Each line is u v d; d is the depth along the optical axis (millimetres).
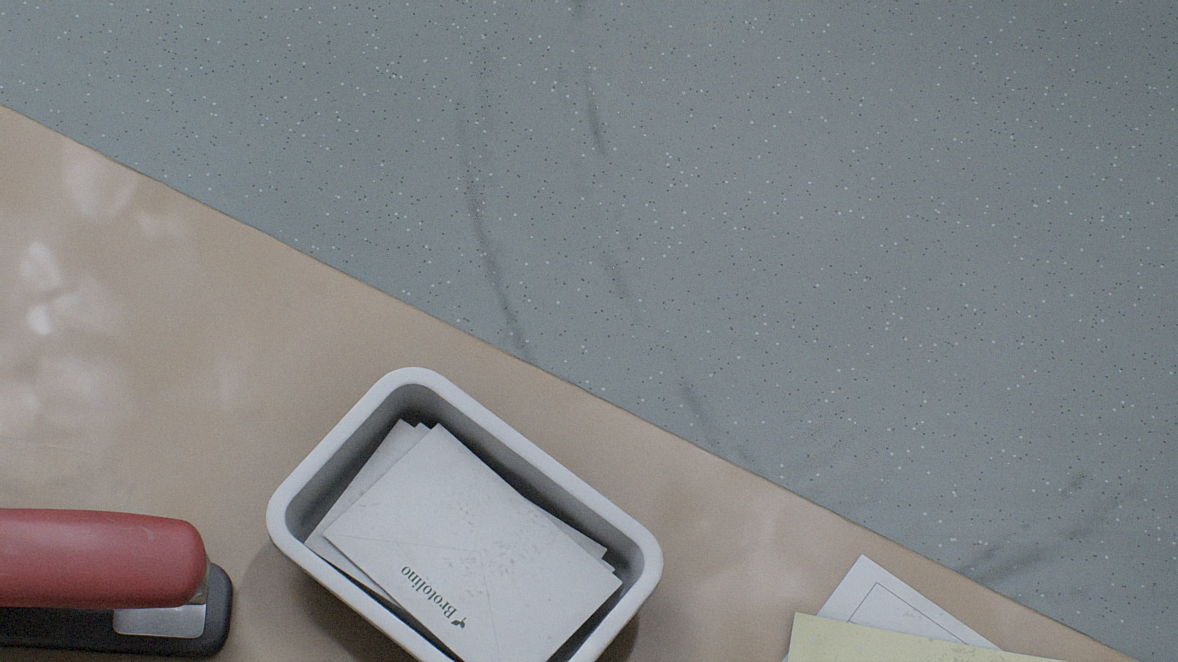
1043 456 1871
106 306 1060
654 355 1888
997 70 2011
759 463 1856
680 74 1993
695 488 1040
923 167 1969
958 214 1953
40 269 1065
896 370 1894
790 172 1961
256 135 1949
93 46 1975
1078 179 1973
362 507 1011
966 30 2025
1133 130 1994
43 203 1079
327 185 1934
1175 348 1915
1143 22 2038
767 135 1974
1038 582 1829
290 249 1076
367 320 1064
